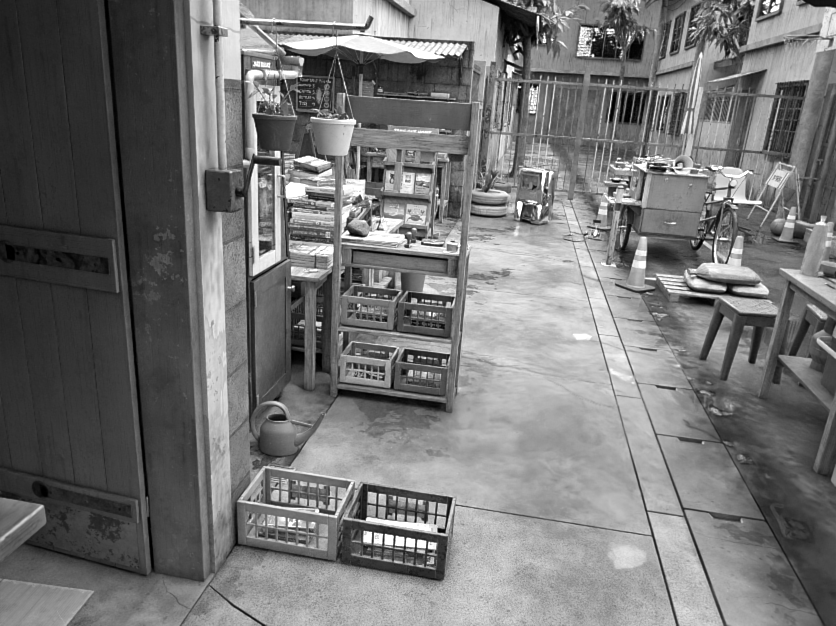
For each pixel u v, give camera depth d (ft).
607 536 7.730
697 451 9.841
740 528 8.052
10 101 5.342
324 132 6.014
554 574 7.040
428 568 6.794
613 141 34.921
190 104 5.247
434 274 9.967
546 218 28.044
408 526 7.308
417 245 10.309
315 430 8.921
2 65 5.261
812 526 8.190
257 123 6.122
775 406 11.588
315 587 6.625
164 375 5.913
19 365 6.184
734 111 45.690
